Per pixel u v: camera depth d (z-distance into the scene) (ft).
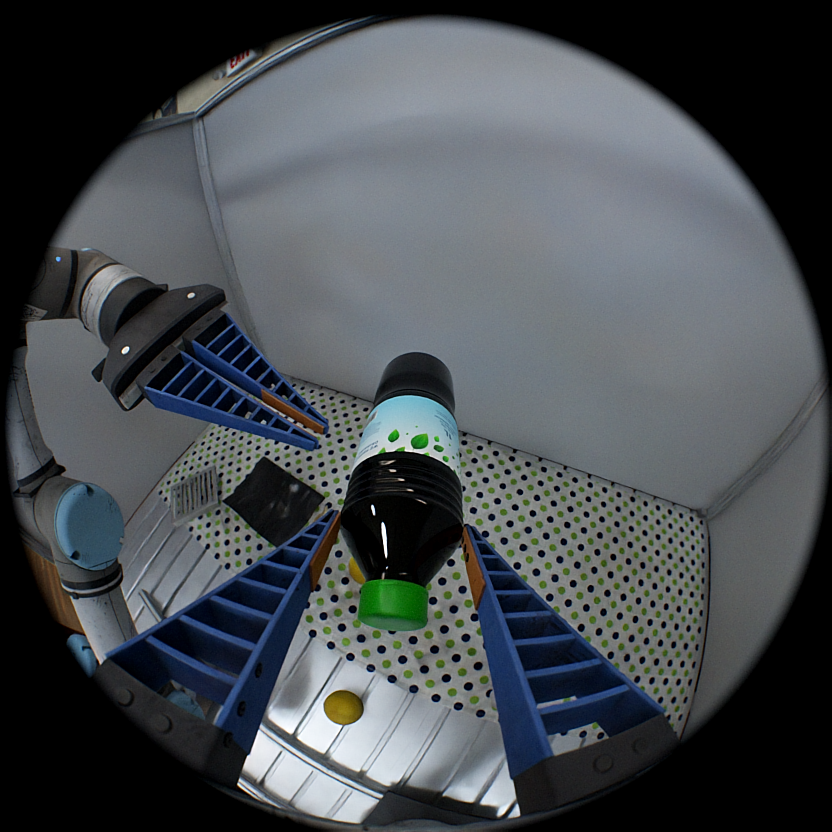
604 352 1.203
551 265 1.055
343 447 2.010
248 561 1.440
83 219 0.597
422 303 1.492
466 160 0.866
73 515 0.354
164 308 0.453
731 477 1.154
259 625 0.195
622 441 1.480
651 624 1.054
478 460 1.901
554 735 0.769
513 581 0.311
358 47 0.498
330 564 1.457
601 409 1.420
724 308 0.719
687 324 0.880
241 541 1.523
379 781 0.652
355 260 1.455
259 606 0.235
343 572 1.428
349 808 0.508
